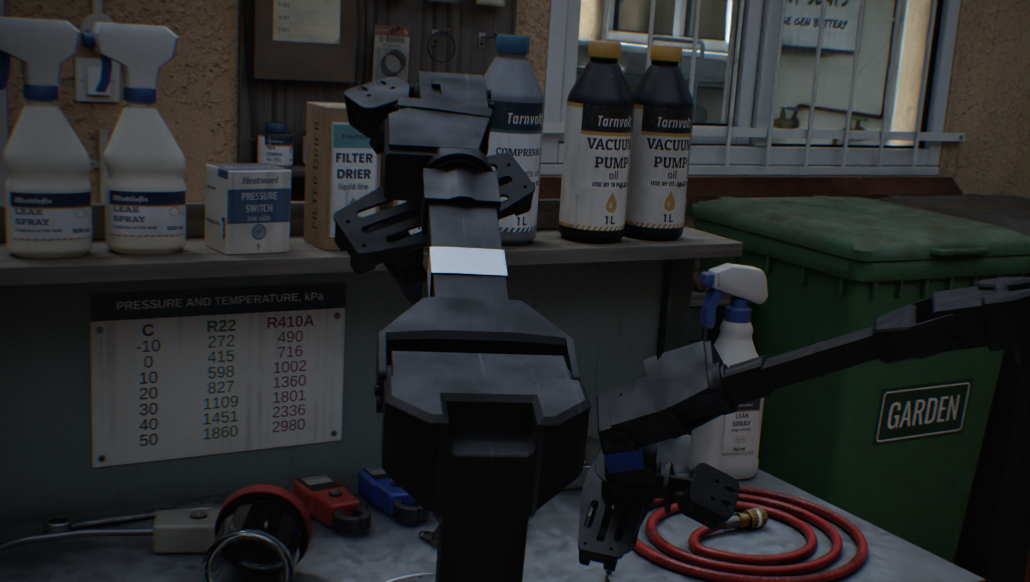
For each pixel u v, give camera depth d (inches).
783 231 122.04
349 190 61.03
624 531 49.27
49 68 53.60
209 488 64.01
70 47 53.77
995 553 137.73
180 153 57.19
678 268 75.10
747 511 64.12
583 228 68.17
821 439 122.19
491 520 25.18
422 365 26.45
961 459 129.89
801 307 122.25
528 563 58.33
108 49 54.91
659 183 69.90
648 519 63.35
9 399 58.12
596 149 67.17
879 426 122.17
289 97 115.95
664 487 48.83
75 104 107.51
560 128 130.96
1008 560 138.85
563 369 26.96
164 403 61.76
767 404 128.09
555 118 131.44
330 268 60.12
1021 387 132.12
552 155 132.26
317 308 64.68
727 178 144.38
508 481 24.89
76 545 56.65
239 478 64.71
